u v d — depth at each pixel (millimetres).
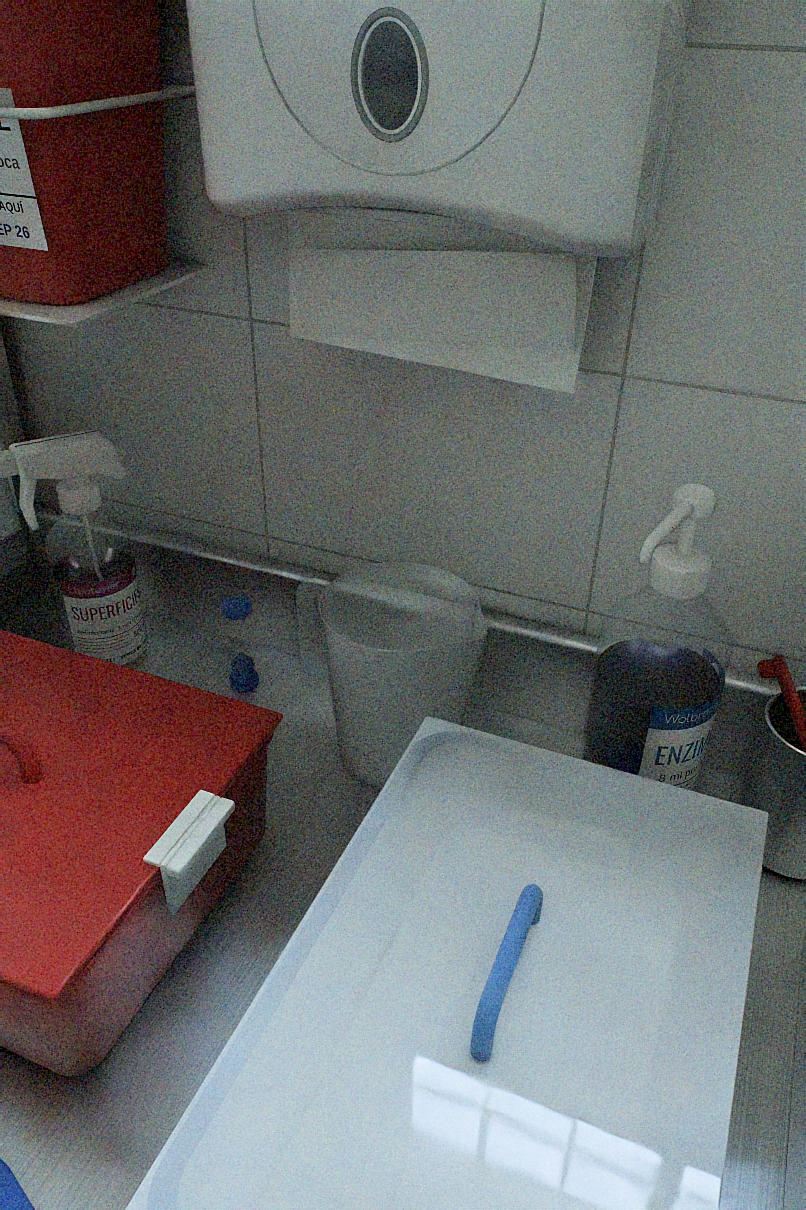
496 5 468
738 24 531
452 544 789
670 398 654
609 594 754
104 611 801
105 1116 524
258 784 649
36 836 551
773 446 644
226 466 841
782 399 625
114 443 879
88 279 636
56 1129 517
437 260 607
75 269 625
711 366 632
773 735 633
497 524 762
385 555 823
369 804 724
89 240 626
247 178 572
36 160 579
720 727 736
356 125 527
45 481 942
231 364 783
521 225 525
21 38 539
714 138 564
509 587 789
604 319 644
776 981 600
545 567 765
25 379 882
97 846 545
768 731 639
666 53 494
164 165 681
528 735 792
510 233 551
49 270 621
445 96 500
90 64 583
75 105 567
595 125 485
